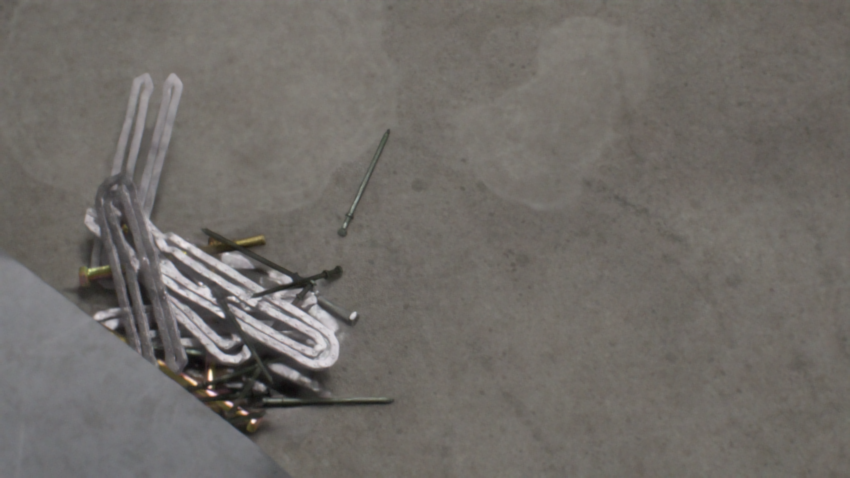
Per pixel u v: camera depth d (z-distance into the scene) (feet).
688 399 5.849
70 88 6.197
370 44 6.264
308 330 5.775
